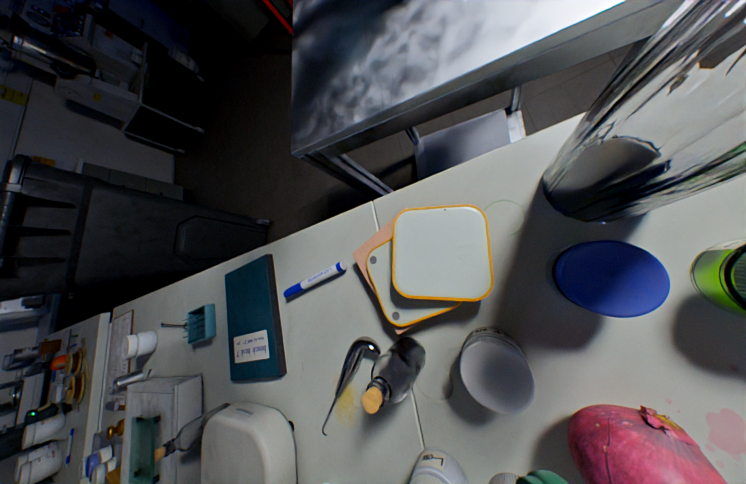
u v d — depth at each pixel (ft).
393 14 0.897
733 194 0.493
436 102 0.837
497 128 2.709
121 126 8.485
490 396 0.552
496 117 2.731
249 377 1.196
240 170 7.353
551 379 0.609
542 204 0.669
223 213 5.020
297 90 1.166
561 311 0.616
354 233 1.015
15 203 2.769
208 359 1.512
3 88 6.884
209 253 4.711
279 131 6.487
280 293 1.222
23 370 5.473
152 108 7.829
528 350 0.642
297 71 1.188
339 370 0.963
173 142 9.475
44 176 2.984
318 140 1.033
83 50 7.233
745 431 0.449
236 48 8.716
